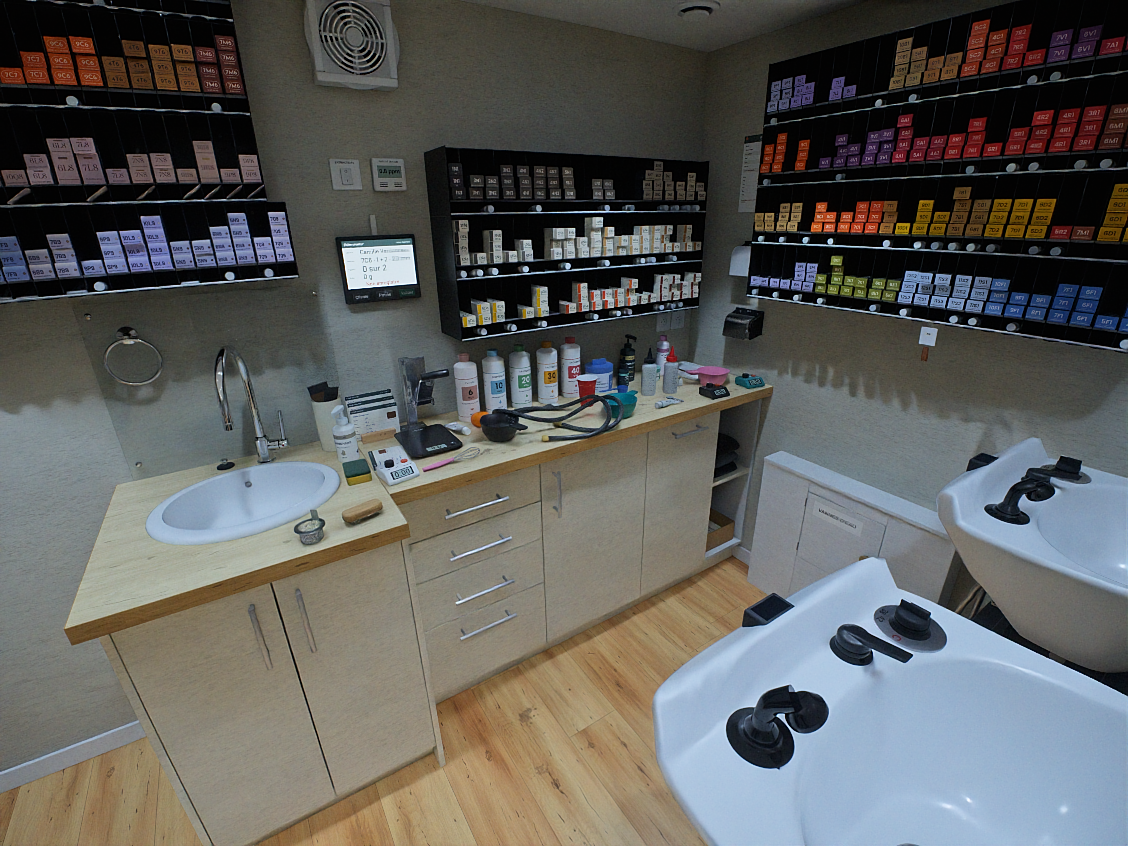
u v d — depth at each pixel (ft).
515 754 5.243
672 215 6.709
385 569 4.087
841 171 5.220
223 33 3.821
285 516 3.994
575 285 6.069
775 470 6.827
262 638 3.562
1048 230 3.858
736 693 2.179
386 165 4.985
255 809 4.102
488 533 5.215
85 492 4.518
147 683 3.357
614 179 6.142
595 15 5.398
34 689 4.734
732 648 2.254
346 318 5.296
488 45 5.211
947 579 5.298
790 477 6.649
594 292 6.187
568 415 5.800
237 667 3.666
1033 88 3.723
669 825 4.573
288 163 4.609
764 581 7.403
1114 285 3.761
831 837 2.119
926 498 5.601
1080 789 2.063
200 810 3.839
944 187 4.467
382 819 4.655
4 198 3.650
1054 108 3.927
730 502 8.042
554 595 6.021
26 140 3.448
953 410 5.191
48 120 3.528
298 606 3.782
